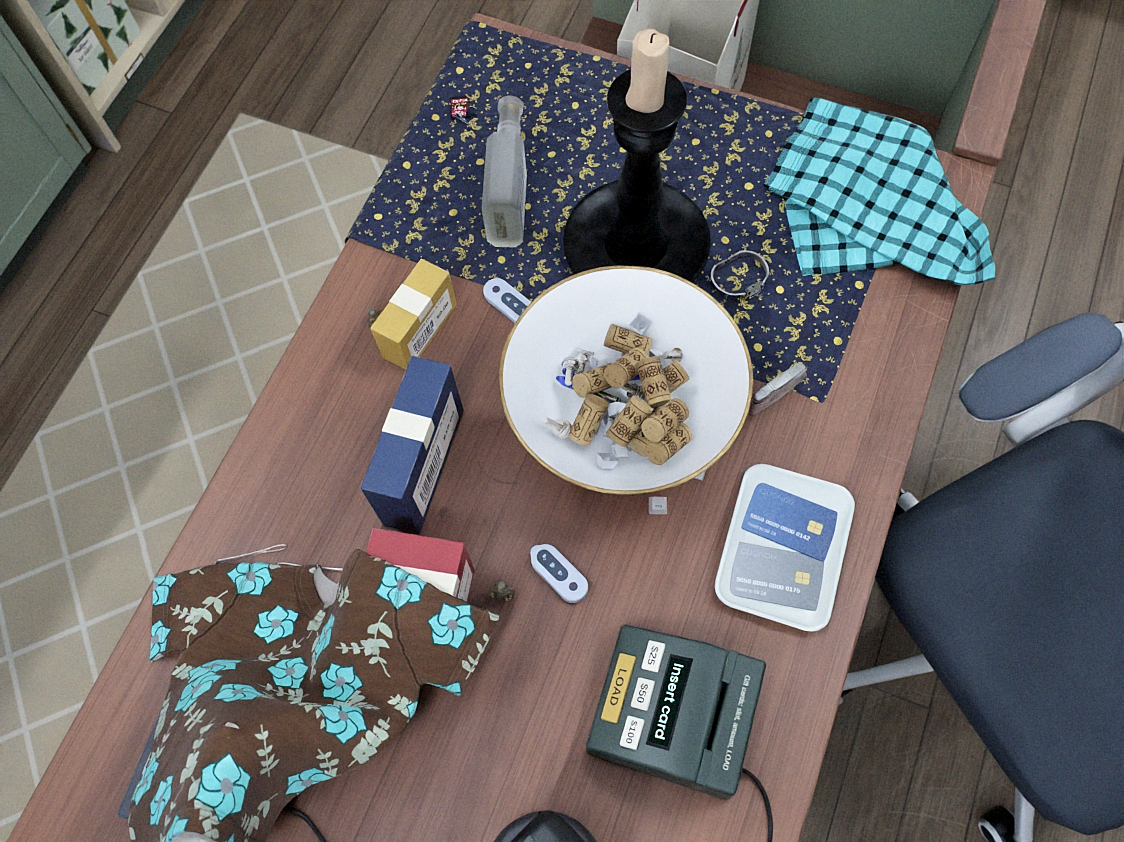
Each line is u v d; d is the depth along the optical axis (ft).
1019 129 7.626
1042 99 7.731
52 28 6.840
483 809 2.996
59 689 6.133
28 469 6.689
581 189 3.841
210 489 3.399
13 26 6.612
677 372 3.294
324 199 7.479
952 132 4.318
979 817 5.779
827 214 3.719
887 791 5.841
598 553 3.289
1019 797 5.471
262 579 3.239
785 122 3.943
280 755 2.650
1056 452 4.933
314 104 7.831
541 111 3.983
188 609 3.189
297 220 7.411
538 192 3.830
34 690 6.132
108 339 7.054
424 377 3.164
